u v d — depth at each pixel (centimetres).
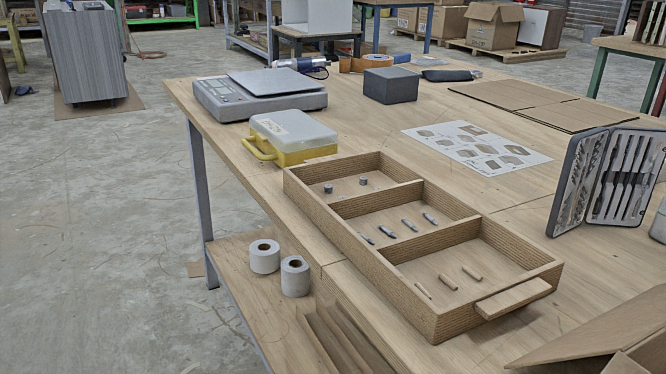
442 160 93.8
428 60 173.3
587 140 63.6
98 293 175.3
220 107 107.6
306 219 72.2
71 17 331.3
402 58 168.3
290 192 77.4
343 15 425.9
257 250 152.0
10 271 185.9
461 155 96.2
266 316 135.1
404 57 168.8
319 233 68.7
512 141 104.2
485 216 65.4
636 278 60.4
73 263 191.6
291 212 74.1
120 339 154.9
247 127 109.0
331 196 78.1
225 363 146.9
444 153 97.0
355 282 58.7
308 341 126.8
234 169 90.5
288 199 77.9
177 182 260.0
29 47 601.4
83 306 168.8
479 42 594.5
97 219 223.0
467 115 120.4
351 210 71.1
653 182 68.1
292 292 141.4
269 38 476.4
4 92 382.2
